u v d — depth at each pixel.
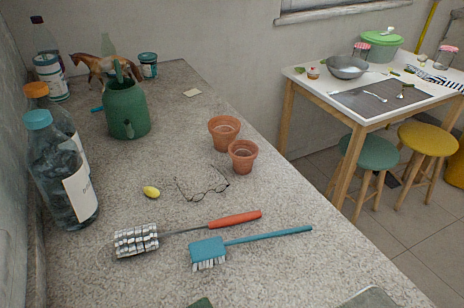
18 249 0.515
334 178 1.772
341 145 1.647
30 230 0.591
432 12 2.036
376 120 1.326
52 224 0.664
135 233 0.589
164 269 0.586
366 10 1.771
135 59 1.330
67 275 0.573
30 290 0.501
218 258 0.589
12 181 0.587
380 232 1.758
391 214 1.865
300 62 1.793
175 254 0.611
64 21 1.134
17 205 0.574
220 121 0.881
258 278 0.575
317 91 1.513
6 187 0.545
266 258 0.608
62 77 1.049
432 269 1.583
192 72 1.303
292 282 0.570
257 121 1.886
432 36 2.272
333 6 1.756
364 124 1.308
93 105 1.066
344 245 0.636
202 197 0.732
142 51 1.326
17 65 0.993
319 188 2.027
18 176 0.635
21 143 0.740
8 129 0.666
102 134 0.931
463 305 1.455
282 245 0.632
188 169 0.811
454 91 1.531
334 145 2.407
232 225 0.669
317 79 1.617
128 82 0.909
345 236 0.654
